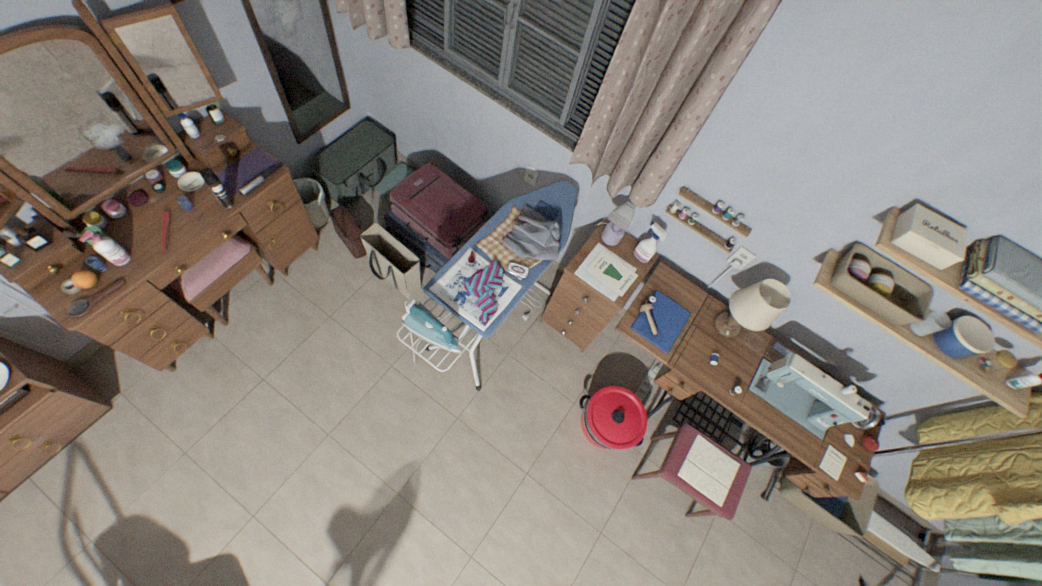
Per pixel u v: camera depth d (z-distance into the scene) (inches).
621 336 114.96
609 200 90.83
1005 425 66.18
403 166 127.20
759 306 72.92
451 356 106.72
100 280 73.26
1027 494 58.19
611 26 70.51
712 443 88.46
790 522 101.03
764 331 86.19
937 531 102.45
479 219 103.22
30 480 85.41
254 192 84.03
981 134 49.35
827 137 58.74
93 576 80.67
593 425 94.22
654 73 64.26
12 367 71.12
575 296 93.14
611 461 101.41
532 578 89.69
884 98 52.23
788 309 83.05
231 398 96.29
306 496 90.44
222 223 81.08
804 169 63.40
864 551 100.52
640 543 95.05
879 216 61.83
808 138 60.21
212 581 82.65
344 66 106.44
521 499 95.56
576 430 103.29
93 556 81.86
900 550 95.18
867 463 77.69
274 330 103.68
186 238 78.35
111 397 93.27
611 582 91.26
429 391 102.55
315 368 101.31
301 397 98.29
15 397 73.88
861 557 99.89
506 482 96.58
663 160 69.91
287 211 93.60
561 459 100.13
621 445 93.22
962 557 70.51
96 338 74.17
